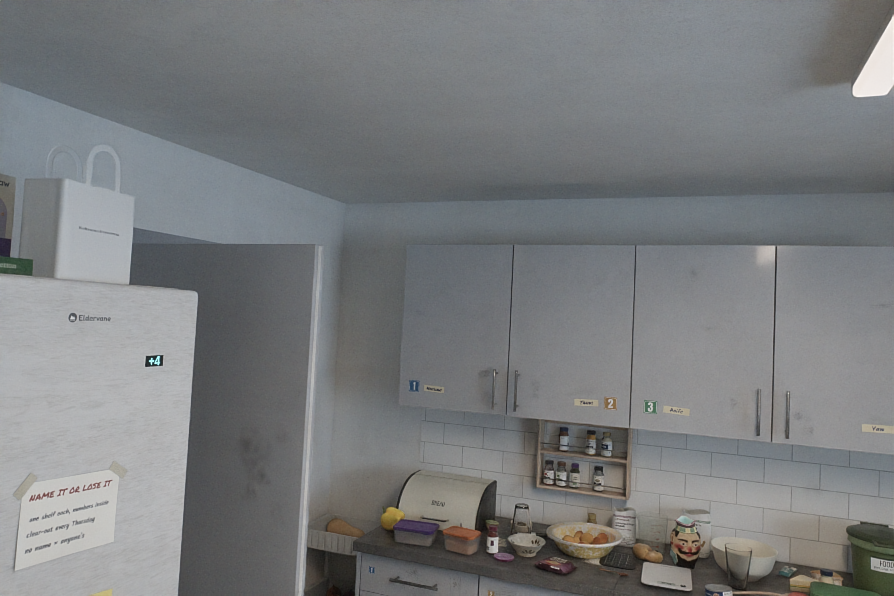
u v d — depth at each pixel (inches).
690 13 48.55
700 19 49.40
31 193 56.26
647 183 105.52
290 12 51.54
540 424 117.55
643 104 68.63
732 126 74.47
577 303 106.84
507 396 110.05
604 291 105.42
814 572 95.38
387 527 110.36
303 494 68.59
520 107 71.49
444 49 57.16
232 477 71.34
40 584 48.25
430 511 113.60
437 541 106.92
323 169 106.85
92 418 51.94
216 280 73.80
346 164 102.51
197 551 72.37
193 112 79.16
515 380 107.94
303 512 68.65
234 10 51.67
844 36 51.02
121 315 54.22
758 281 97.48
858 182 97.97
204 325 74.00
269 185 114.86
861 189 102.41
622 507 114.48
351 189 122.62
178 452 60.46
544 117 74.53
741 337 97.82
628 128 77.09
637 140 81.80
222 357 72.83
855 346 92.51
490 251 112.72
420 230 132.02
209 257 74.35
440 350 114.85
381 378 133.03
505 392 110.20
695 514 108.39
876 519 101.04
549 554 103.41
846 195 105.56
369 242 135.98
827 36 51.16
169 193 93.91
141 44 59.30
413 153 93.66
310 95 70.92
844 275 93.55
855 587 94.43
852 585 96.58
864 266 92.74
